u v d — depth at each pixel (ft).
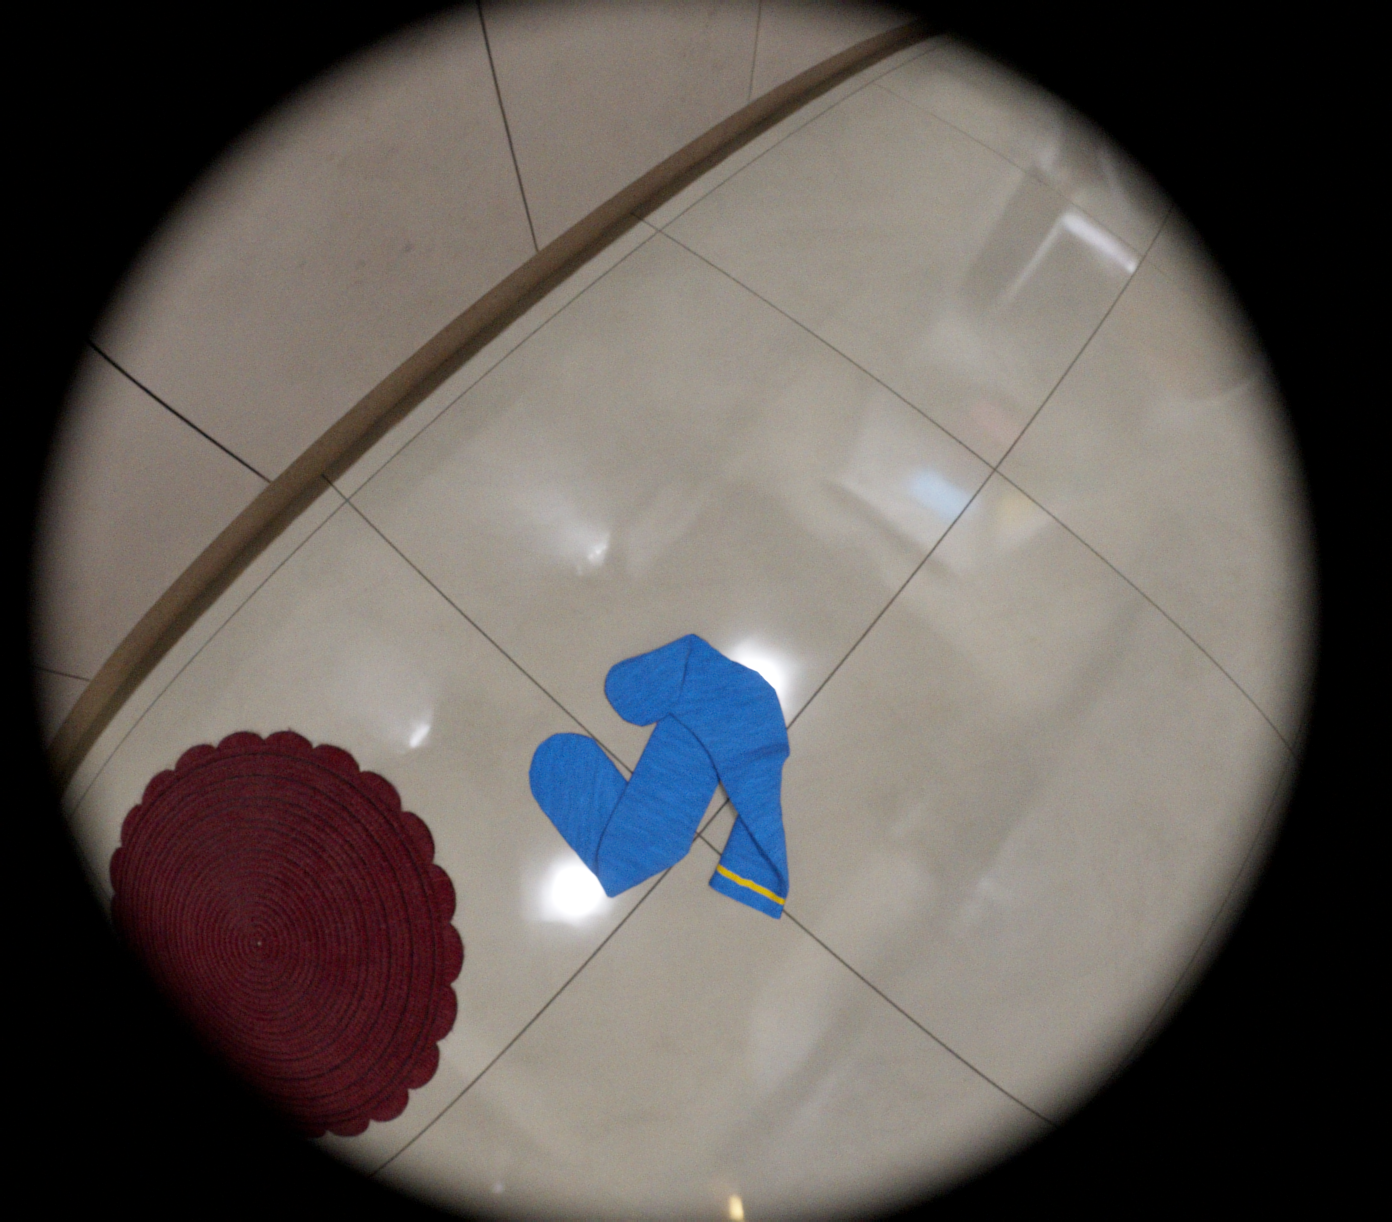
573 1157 1.710
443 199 1.702
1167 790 2.032
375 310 1.810
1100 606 2.216
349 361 1.871
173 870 1.898
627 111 1.987
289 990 1.812
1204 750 2.070
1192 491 2.359
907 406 2.427
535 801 2.014
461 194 1.740
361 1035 1.783
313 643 2.143
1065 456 2.384
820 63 2.837
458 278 1.992
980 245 2.681
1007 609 2.208
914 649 2.164
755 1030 1.832
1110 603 2.219
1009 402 2.445
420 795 2.012
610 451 2.355
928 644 2.170
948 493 2.327
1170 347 2.565
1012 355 2.511
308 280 1.542
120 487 1.458
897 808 2.020
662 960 1.888
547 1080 1.780
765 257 2.622
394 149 1.448
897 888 1.952
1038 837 1.994
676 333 2.503
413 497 2.296
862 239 2.666
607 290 2.561
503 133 1.680
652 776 2.014
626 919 1.923
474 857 1.963
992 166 2.850
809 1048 1.816
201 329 1.374
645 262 2.605
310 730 2.061
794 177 2.769
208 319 1.372
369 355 1.922
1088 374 2.498
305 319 1.625
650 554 2.246
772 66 2.361
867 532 2.279
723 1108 1.763
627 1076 1.788
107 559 1.558
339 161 1.349
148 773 2.002
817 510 2.300
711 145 2.747
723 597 2.206
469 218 1.836
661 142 2.253
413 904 1.907
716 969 1.882
